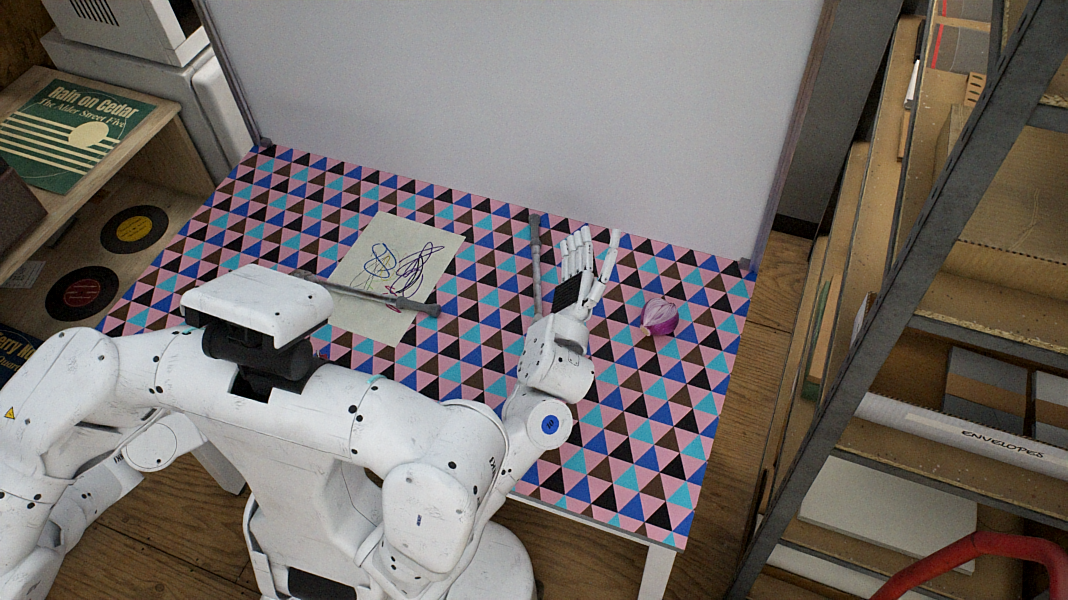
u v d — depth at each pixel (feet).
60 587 6.307
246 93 5.589
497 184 5.375
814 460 3.911
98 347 2.916
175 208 6.885
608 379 4.590
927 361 4.004
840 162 7.450
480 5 4.277
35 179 5.599
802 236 8.356
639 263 5.123
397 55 4.782
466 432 2.869
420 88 4.929
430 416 2.877
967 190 2.392
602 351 4.710
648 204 5.000
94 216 6.852
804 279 8.027
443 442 2.804
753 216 4.756
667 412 4.446
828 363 4.076
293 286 2.762
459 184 5.521
